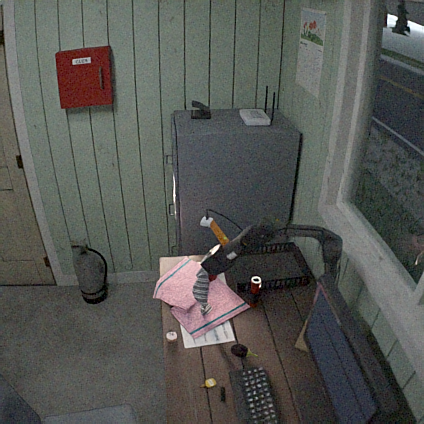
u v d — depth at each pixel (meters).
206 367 1.261
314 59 1.530
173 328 1.418
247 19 1.833
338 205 1.541
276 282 1.594
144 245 2.528
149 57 1.876
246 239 1.200
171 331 1.404
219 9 1.785
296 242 1.974
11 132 1.956
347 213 1.462
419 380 0.870
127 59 1.862
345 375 0.891
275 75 2.027
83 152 2.106
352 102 1.324
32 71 1.794
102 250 2.501
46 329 2.239
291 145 1.759
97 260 2.370
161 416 1.770
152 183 2.285
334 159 1.449
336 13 1.253
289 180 1.863
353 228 1.418
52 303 2.452
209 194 1.840
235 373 1.224
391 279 1.143
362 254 1.275
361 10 1.129
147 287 2.651
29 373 1.913
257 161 1.780
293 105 1.869
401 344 0.979
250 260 1.784
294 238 2.012
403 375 0.959
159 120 2.077
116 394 1.871
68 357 2.064
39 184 2.166
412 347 0.918
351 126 1.367
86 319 2.351
